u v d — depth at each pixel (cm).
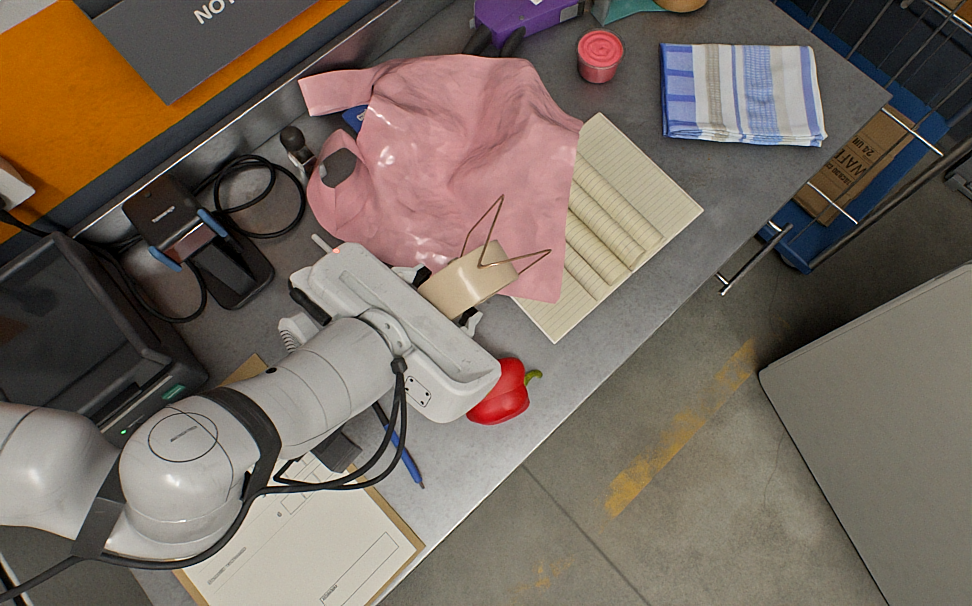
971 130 180.3
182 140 79.1
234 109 81.7
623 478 160.6
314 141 87.7
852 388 127.6
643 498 159.2
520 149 78.3
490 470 74.1
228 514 39.2
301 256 82.3
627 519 157.6
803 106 87.7
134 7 60.2
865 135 170.6
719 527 157.1
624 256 75.3
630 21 94.3
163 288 80.9
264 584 69.8
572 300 80.1
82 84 64.6
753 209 84.8
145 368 65.8
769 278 177.6
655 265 82.2
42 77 61.3
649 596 152.2
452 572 153.6
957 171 183.0
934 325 99.2
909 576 136.8
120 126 71.3
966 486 107.8
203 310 77.9
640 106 89.7
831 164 167.8
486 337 79.1
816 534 156.7
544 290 78.8
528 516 157.7
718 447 163.2
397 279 58.1
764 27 94.1
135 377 65.7
